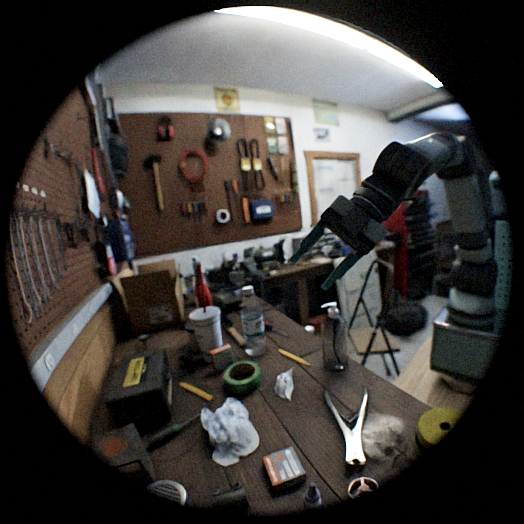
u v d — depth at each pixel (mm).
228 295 1174
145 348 834
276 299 2308
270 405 503
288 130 2292
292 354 693
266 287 1804
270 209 2246
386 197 320
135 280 917
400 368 1765
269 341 786
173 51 1393
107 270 883
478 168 4463
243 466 362
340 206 343
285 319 938
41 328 382
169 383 570
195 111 1917
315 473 331
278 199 2302
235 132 2069
